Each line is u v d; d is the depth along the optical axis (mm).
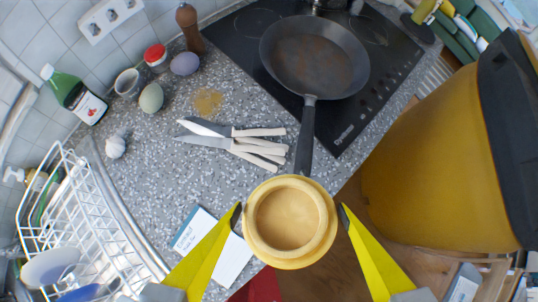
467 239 577
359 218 1317
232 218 147
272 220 165
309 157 354
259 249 158
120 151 387
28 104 209
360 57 492
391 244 1282
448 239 694
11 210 237
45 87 248
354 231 129
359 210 1332
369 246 106
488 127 446
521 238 317
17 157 233
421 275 1224
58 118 332
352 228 134
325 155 449
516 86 296
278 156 421
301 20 503
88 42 291
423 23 633
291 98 473
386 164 1075
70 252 242
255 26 530
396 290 69
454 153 583
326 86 485
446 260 1266
